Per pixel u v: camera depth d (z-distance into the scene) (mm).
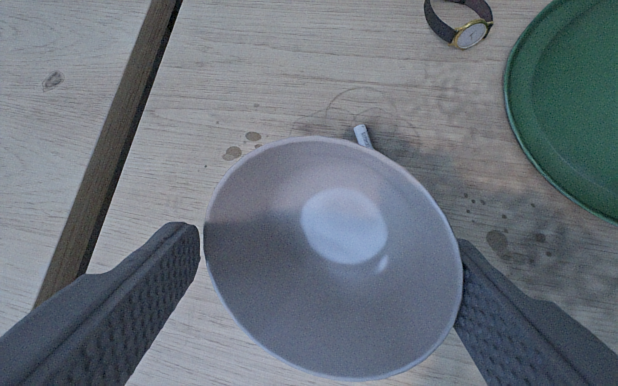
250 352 246
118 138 349
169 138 310
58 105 342
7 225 310
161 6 382
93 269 284
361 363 127
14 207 315
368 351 129
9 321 283
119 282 82
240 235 144
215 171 293
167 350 256
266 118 300
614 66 212
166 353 255
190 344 254
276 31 326
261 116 302
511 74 273
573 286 227
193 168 297
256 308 143
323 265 162
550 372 65
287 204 156
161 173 301
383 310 140
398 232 143
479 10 291
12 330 64
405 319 127
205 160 298
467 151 264
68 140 327
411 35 302
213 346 251
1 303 288
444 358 226
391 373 117
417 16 306
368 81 295
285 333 141
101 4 374
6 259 300
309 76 306
